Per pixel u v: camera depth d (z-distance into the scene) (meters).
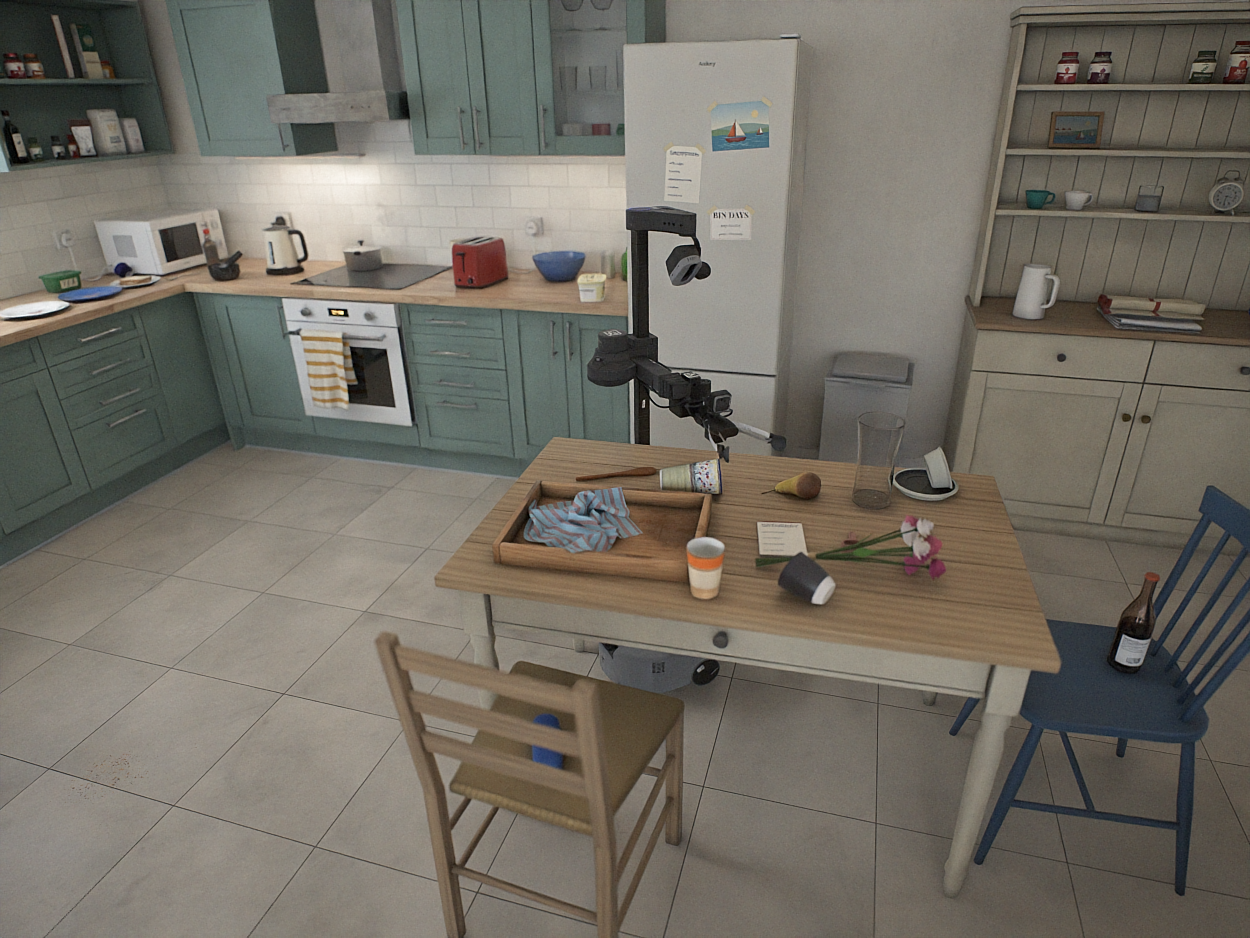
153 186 4.170
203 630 2.735
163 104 4.026
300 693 2.437
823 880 1.828
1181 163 2.882
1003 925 1.716
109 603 2.890
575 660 2.562
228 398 3.993
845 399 3.280
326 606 2.856
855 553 1.614
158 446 3.721
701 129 2.709
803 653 1.590
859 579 1.642
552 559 1.685
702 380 2.023
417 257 3.979
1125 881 1.803
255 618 2.795
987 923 1.721
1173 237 2.991
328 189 3.957
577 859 1.891
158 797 2.074
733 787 2.081
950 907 1.758
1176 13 2.544
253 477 3.844
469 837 1.952
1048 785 2.062
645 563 1.642
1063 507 3.146
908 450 3.691
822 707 2.346
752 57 2.568
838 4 3.005
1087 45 2.812
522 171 3.634
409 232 3.932
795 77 2.566
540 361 3.398
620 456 2.218
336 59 3.663
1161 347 2.795
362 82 3.512
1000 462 3.149
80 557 3.188
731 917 1.749
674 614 1.561
